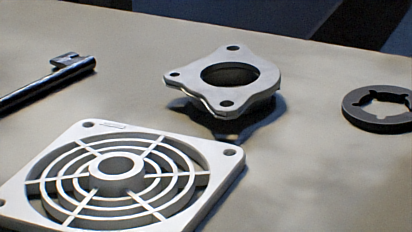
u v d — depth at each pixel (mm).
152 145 512
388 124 530
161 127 545
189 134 537
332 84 587
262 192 481
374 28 2220
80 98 581
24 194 472
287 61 619
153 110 564
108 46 650
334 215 461
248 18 1684
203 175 485
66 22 692
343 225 453
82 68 605
